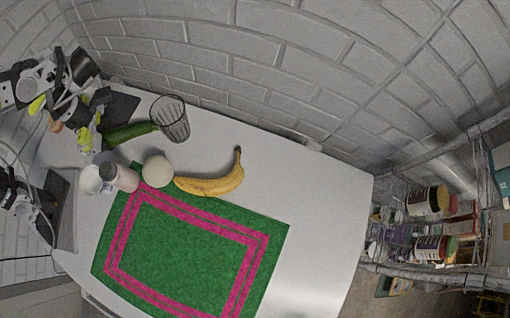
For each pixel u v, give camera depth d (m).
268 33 0.308
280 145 0.457
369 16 0.194
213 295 0.329
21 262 0.259
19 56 0.179
